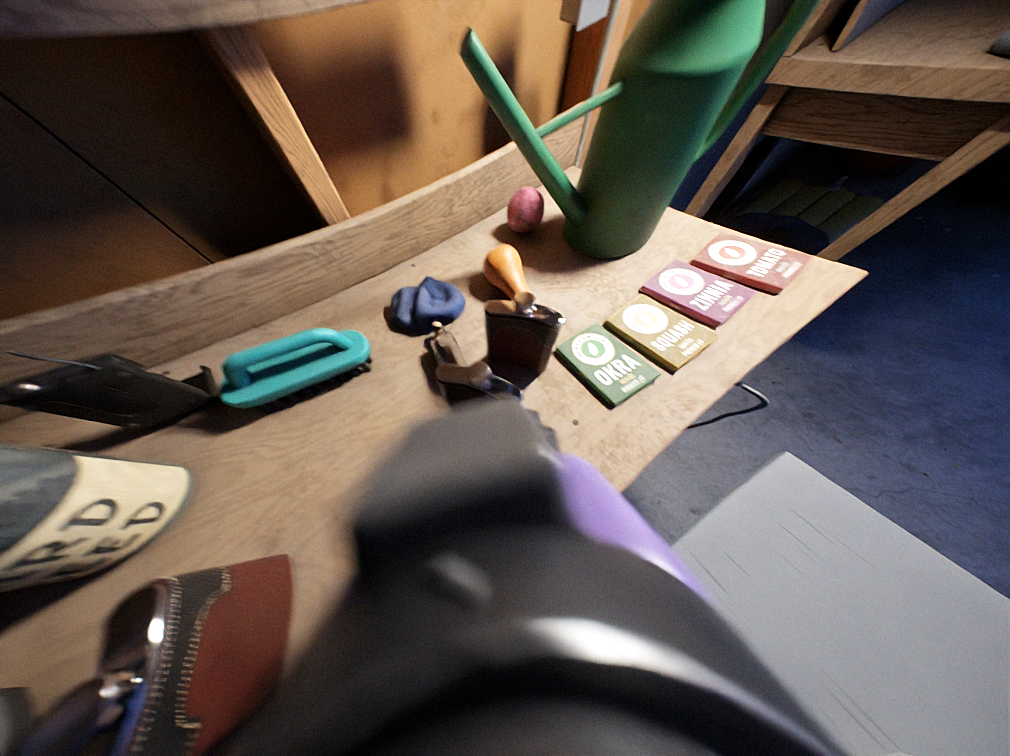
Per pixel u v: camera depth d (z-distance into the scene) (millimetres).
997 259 1557
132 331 380
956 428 1190
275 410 377
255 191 440
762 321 415
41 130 342
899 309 1452
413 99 486
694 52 327
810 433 1185
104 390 309
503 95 307
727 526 344
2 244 374
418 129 514
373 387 388
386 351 420
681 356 379
